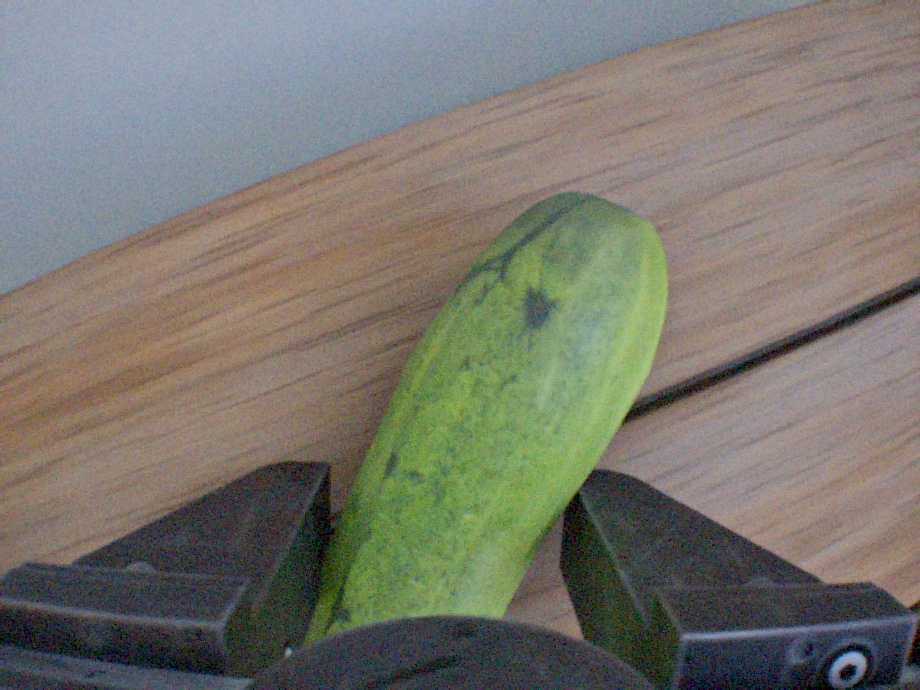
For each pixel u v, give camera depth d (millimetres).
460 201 178
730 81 182
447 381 136
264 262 176
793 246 183
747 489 181
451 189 178
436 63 246
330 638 68
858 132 184
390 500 138
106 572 91
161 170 243
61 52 147
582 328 133
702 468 180
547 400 132
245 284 176
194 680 80
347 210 177
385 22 201
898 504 183
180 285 175
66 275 173
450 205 178
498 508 134
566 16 244
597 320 133
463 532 134
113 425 173
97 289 174
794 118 183
